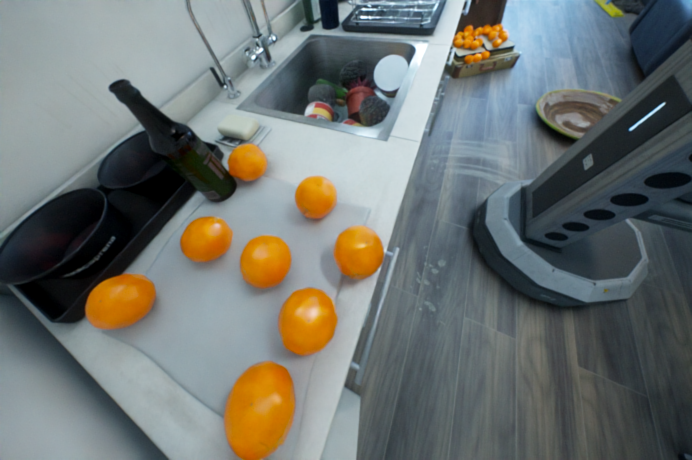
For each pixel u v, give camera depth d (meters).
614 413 0.773
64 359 0.313
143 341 0.291
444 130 1.641
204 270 0.336
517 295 1.004
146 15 0.448
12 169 0.351
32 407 0.232
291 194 0.395
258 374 0.211
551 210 0.783
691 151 0.451
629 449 0.726
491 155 1.459
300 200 0.320
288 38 0.789
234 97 0.604
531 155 1.419
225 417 0.195
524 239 0.891
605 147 0.634
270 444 0.185
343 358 0.255
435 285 1.070
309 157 0.443
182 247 0.301
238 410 0.190
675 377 0.802
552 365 0.861
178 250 0.361
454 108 1.763
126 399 0.260
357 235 0.266
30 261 0.337
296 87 0.746
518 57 1.892
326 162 0.430
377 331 0.996
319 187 0.316
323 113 0.641
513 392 0.833
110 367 0.280
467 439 0.783
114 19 0.409
